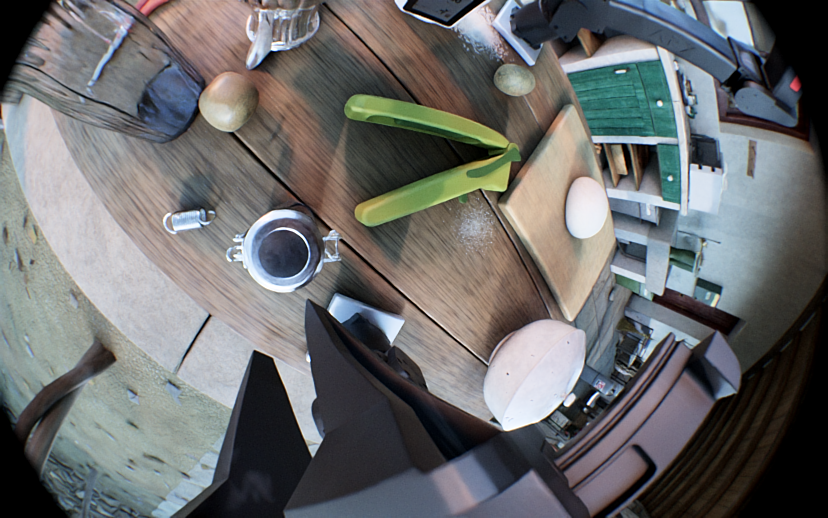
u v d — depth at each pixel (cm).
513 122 28.1
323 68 18.5
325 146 20.8
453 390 36.8
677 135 69.8
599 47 87.1
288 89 18.0
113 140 11.2
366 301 26.4
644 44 55.1
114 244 22.9
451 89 23.8
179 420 85.4
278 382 8.6
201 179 17.0
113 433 58.9
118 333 64.4
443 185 22.6
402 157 23.9
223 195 18.2
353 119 20.7
